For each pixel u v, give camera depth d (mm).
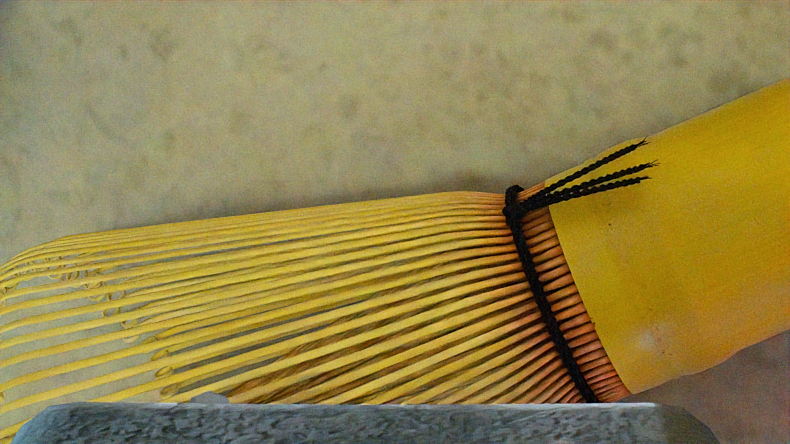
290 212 201
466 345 182
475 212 191
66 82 238
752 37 204
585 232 184
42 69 239
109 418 69
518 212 187
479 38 216
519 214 187
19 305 190
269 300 185
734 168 180
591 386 188
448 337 182
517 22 214
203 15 228
